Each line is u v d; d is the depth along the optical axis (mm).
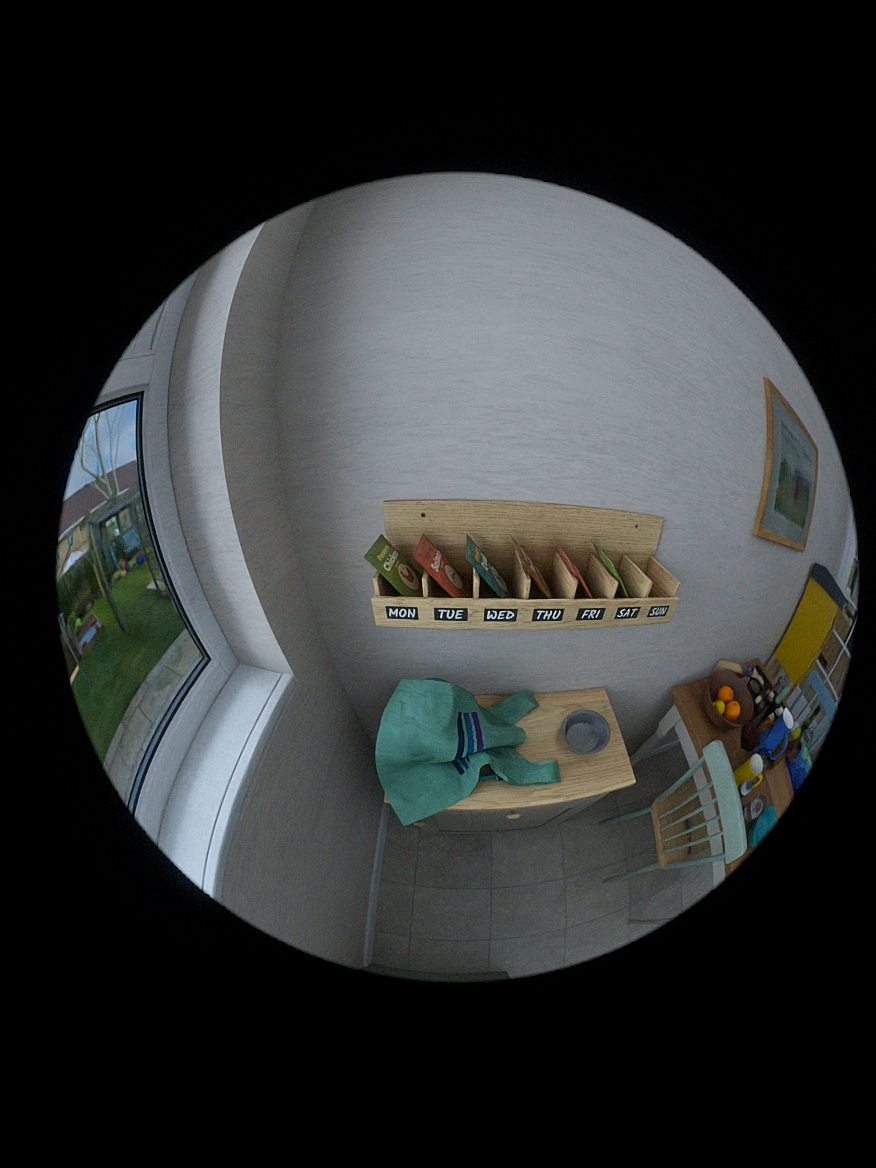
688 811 437
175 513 286
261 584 388
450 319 288
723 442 324
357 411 369
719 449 335
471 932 342
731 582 493
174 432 220
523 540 464
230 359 196
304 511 457
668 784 853
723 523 416
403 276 235
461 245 193
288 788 357
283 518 445
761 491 349
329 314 266
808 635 397
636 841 626
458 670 647
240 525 325
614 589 383
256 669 471
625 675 662
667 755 1022
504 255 203
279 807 305
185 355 146
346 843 499
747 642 625
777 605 531
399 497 444
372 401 361
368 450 403
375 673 670
